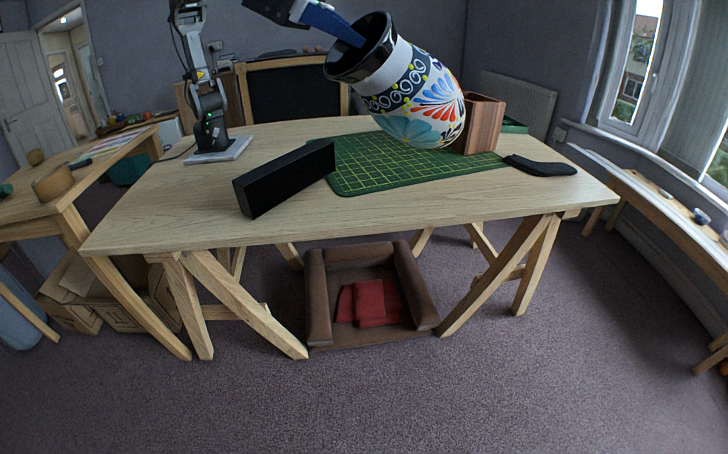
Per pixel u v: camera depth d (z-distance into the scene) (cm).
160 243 35.3
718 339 41.0
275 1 24.0
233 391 69.3
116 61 181.6
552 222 55.3
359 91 27.1
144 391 63.4
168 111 219.8
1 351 52.8
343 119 82.4
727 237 42.8
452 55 236.0
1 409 33.2
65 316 66.5
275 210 41.8
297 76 178.9
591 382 59.3
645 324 70.0
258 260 118.8
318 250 106.5
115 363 69.2
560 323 82.2
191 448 51.6
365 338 84.0
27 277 95.2
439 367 76.2
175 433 54.3
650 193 80.7
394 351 82.5
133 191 49.8
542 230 56.4
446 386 70.4
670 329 62.8
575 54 107.6
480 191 45.6
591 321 79.4
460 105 28.3
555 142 144.9
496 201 42.9
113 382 62.9
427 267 113.5
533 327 83.2
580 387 59.3
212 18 184.0
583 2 85.9
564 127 133.9
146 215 41.6
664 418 36.2
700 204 63.8
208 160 58.5
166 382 68.0
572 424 50.1
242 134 75.0
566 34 108.4
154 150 71.7
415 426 60.9
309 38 213.6
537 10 123.2
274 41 210.3
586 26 91.6
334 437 59.3
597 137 118.7
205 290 103.3
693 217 63.2
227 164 57.4
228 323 90.8
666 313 70.1
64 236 85.7
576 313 84.3
